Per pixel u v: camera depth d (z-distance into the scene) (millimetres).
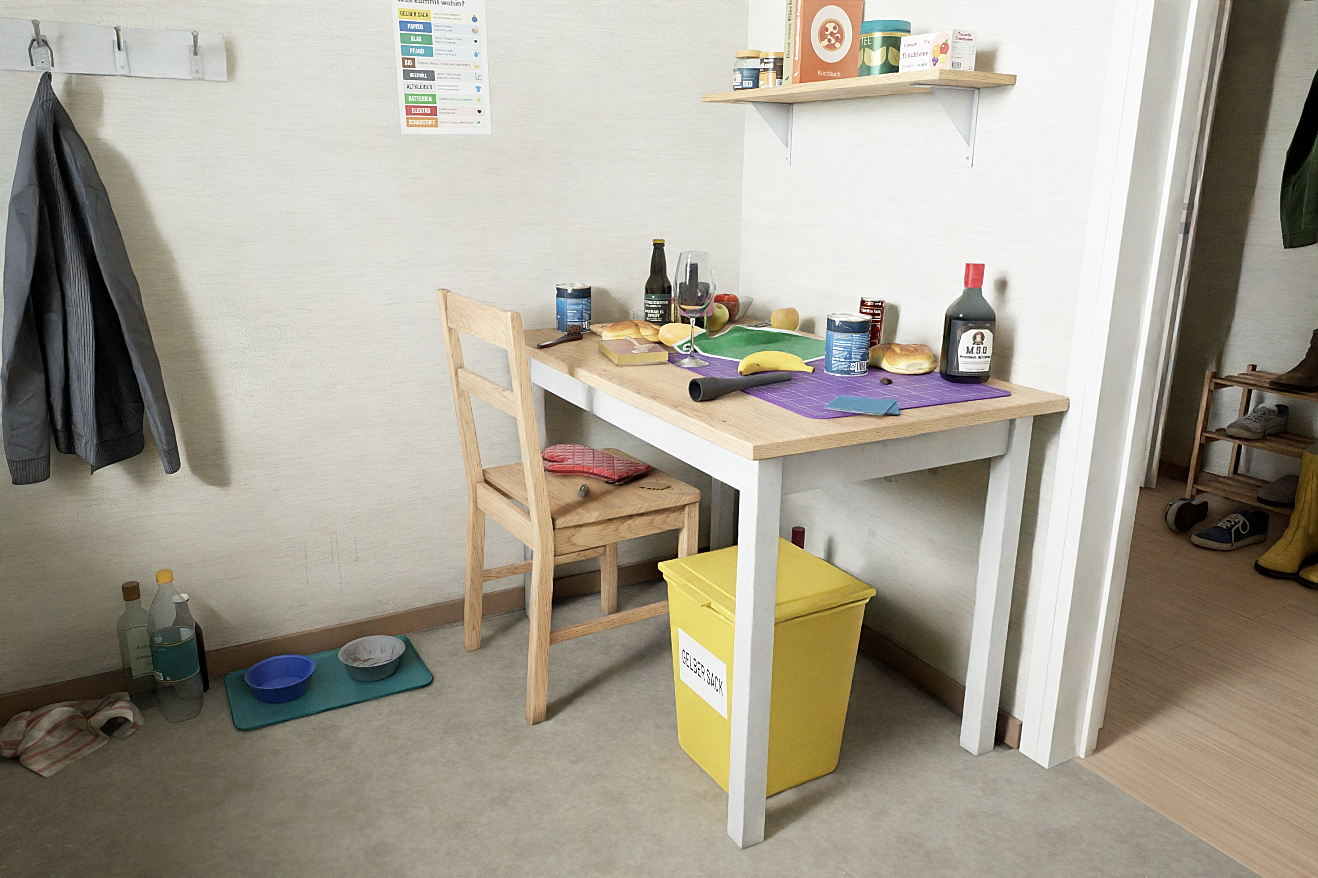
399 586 2373
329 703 2076
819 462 1541
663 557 2736
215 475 2098
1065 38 1675
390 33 2059
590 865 1609
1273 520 3270
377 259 2158
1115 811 1764
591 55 2291
